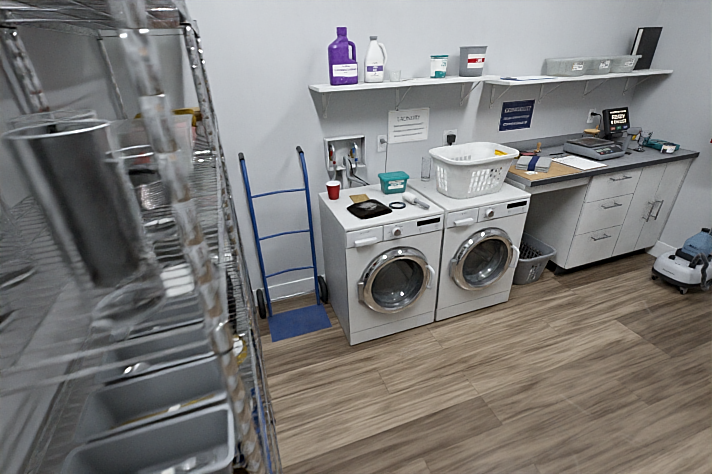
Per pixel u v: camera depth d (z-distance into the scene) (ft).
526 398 6.226
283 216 7.991
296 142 7.370
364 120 7.652
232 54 6.317
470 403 6.175
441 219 6.714
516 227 7.508
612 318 7.938
